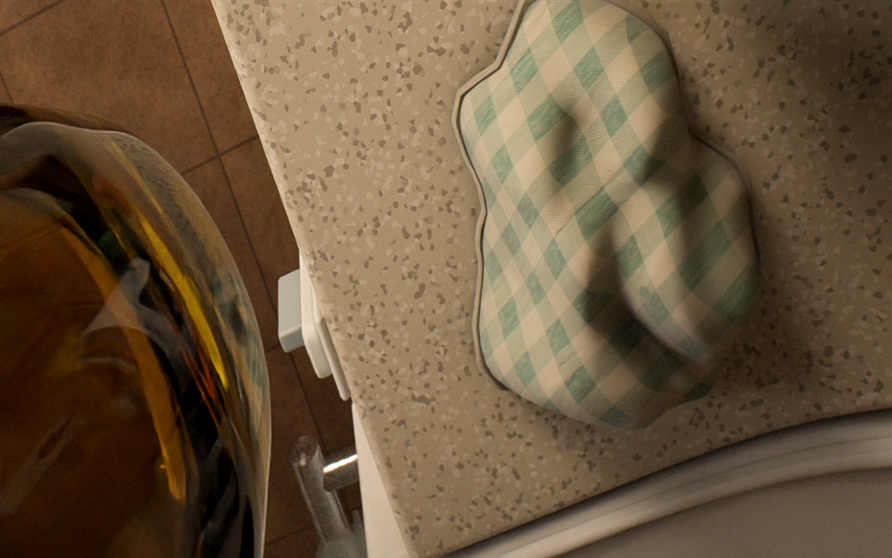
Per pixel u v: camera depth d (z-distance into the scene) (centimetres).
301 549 145.1
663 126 25.5
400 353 31.5
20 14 127.0
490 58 28.6
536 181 25.9
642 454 31.6
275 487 142.6
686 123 26.9
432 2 28.3
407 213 30.2
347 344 31.6
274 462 141.5
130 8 125.3
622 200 26.1
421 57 28.8
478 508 32.7
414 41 28.7
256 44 29.2
